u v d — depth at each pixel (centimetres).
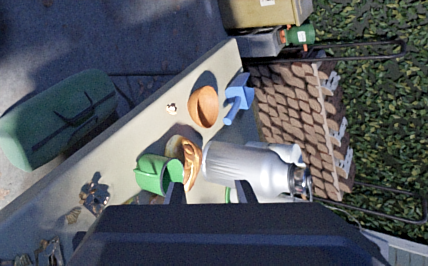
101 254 11.4
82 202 56.4
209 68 95.3
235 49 109.3
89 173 59.6
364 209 233.5
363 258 9.5
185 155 74.1
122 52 171.3
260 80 257.2
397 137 245.3
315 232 10.2
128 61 174.1
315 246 9.9
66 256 54.5
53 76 138.9
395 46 235.5
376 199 280.6
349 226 11.3
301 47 255.0
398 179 258.0
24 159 104.0
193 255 10.3
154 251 10.9
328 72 223.3
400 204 263.8
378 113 257.4
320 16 263.1
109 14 166.7
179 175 68.6
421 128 241.2
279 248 10.0
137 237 11.6
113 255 11.0
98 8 161.4
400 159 251.0
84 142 147.9
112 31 167.2
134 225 12.3
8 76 124.1
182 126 82.7
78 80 126.5
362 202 284.1
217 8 254.5
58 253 52.1
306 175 72.0
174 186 18.6
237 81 99.9
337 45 236.6
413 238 264.6
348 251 9.6
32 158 103.9
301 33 224.7
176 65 206.5
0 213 50.9
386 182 265.2
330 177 242.2
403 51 192.0
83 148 64.4
